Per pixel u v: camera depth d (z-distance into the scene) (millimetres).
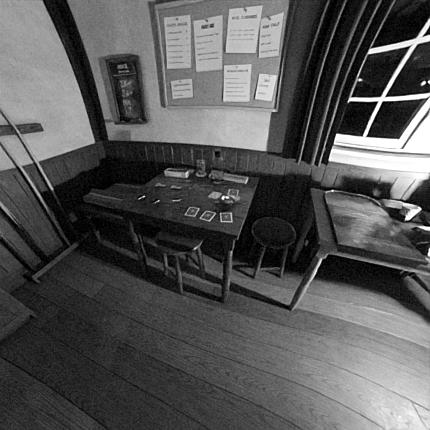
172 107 1518
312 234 1755
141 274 1622
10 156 1274
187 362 1062
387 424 868
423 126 1106
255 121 1389
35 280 1462
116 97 1623
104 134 1924
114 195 1694
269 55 1103
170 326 1251
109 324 1241
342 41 909
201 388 953
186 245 1272
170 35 1221
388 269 1604
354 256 911
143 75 1455
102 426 846
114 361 1053
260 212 1830
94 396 924
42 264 1571
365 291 1426
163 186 1374
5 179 1274
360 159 1261
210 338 1186
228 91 1313
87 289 1471
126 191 1921
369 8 843
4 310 1066
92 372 1005
